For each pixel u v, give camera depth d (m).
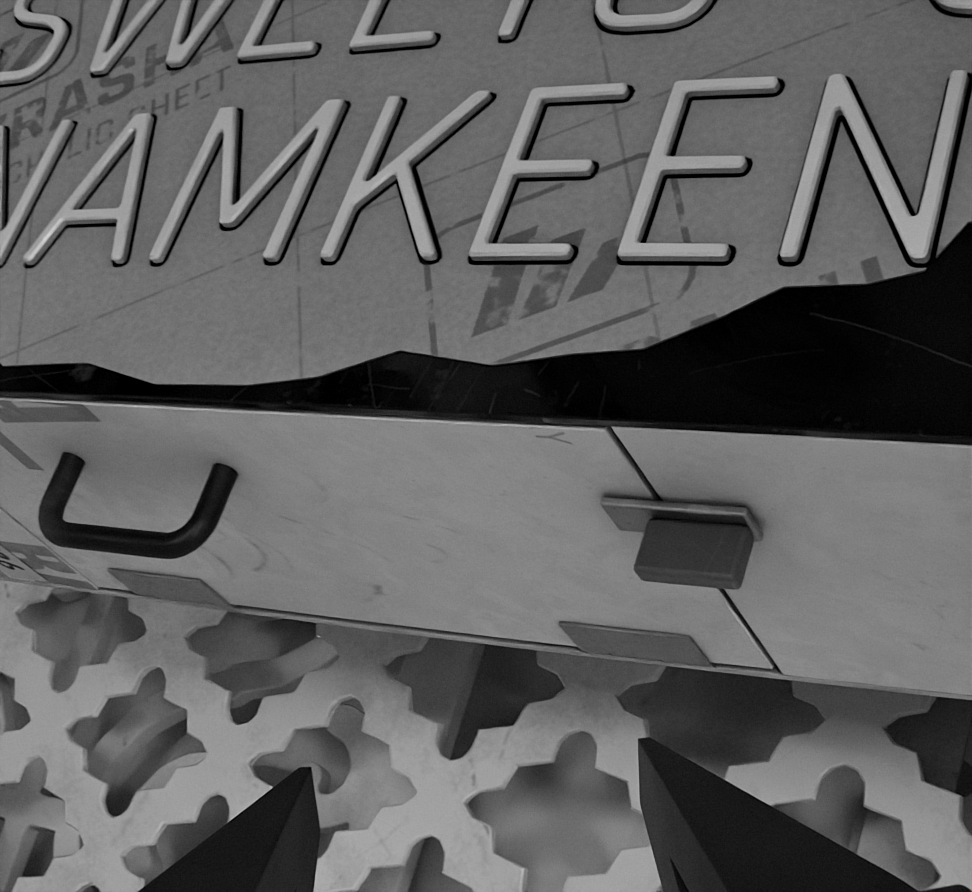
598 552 0.572
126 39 0.686
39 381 0.604
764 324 0.486
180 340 0.583
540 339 0.517
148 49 0.680
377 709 0.963
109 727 1.237
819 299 0.483
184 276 0.599
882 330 0.469
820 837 0.199
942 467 0.457
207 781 0.996
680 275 0.507
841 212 0.494
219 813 1.153
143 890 0.199
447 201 0.563
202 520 0.596
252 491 0.618
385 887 1.002
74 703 1.064
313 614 0.712
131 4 0.703
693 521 0.520
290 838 0.218
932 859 0.792
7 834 1.155
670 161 0.527
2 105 0.705
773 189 0.509
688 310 0.499
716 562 0.509
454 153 0.574
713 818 0.207
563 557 0.584
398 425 0.536
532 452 0.524
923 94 0.504
